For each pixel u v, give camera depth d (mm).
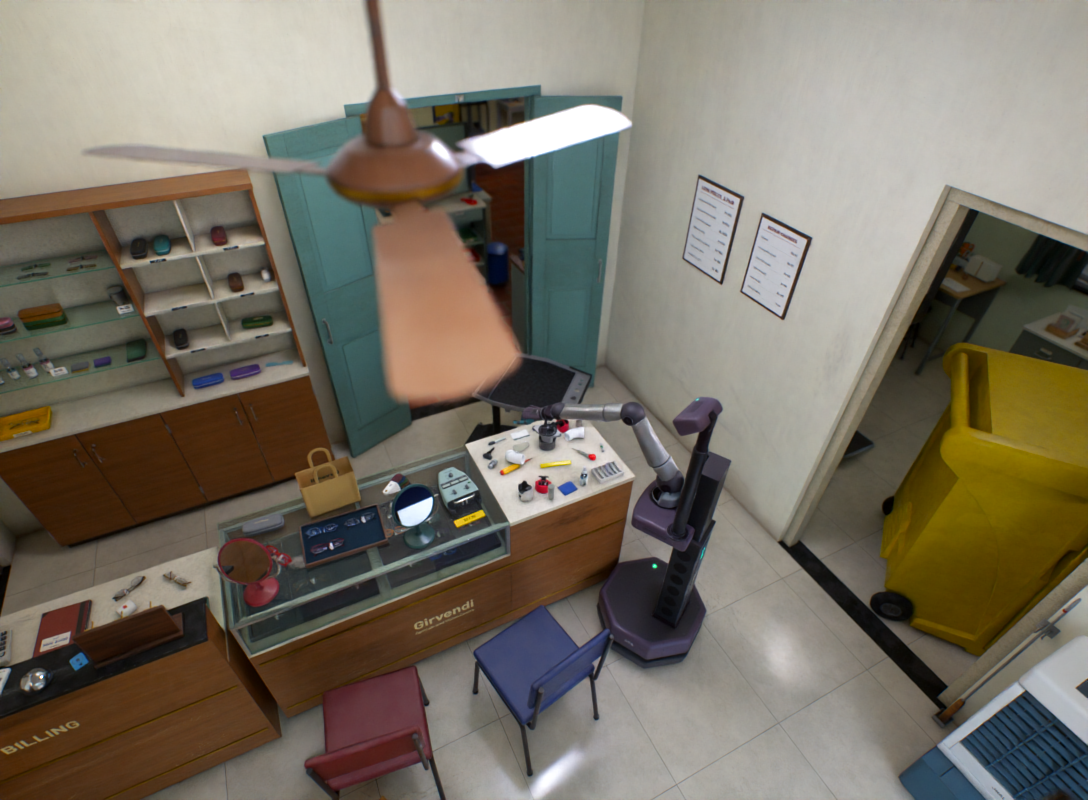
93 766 2228
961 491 2585
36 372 2925
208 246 2893
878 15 2189
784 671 2972
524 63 3202
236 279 3090
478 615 2908
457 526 2520
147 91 2577
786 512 3428
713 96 3029
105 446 3170
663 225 3704
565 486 2699
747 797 2549
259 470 3708
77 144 2582
